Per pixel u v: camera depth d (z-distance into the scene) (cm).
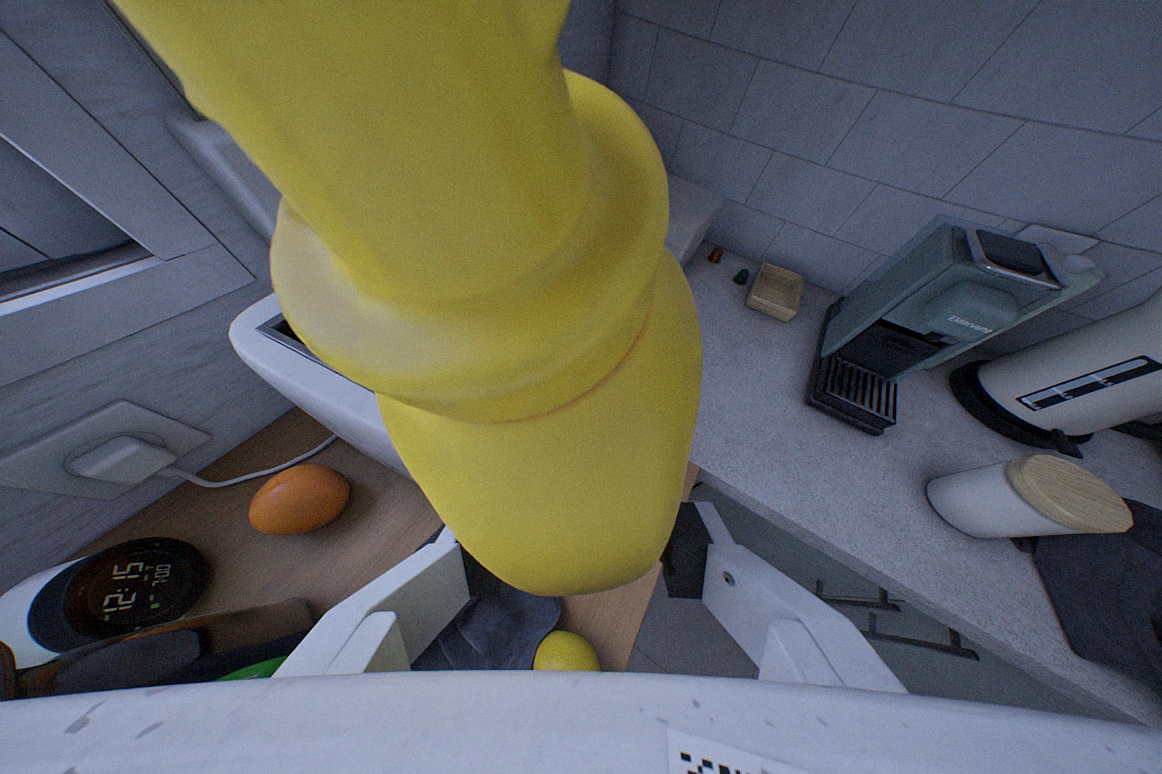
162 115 26.2
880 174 60.3
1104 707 41.4
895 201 61.8
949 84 51.4
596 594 36.9
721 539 7.3
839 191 64.3
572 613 35.8
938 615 44.9
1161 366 47.1
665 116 69.6
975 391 61.0
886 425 52.9
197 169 28.5
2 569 31.9
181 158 27.7
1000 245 45.0
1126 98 47.2
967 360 68.5
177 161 27.6
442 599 7.3
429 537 38.0
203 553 35.4
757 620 6.4
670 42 62.1
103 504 34.6
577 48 59.3
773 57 57.2
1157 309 47.7
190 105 25.0
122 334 29.3
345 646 5.4
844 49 53.4
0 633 25.5
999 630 42.6
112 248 30.9
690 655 110.5
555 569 5.0
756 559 6.7
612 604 36.6
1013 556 47.8
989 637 42.7
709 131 67.6
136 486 35.8
